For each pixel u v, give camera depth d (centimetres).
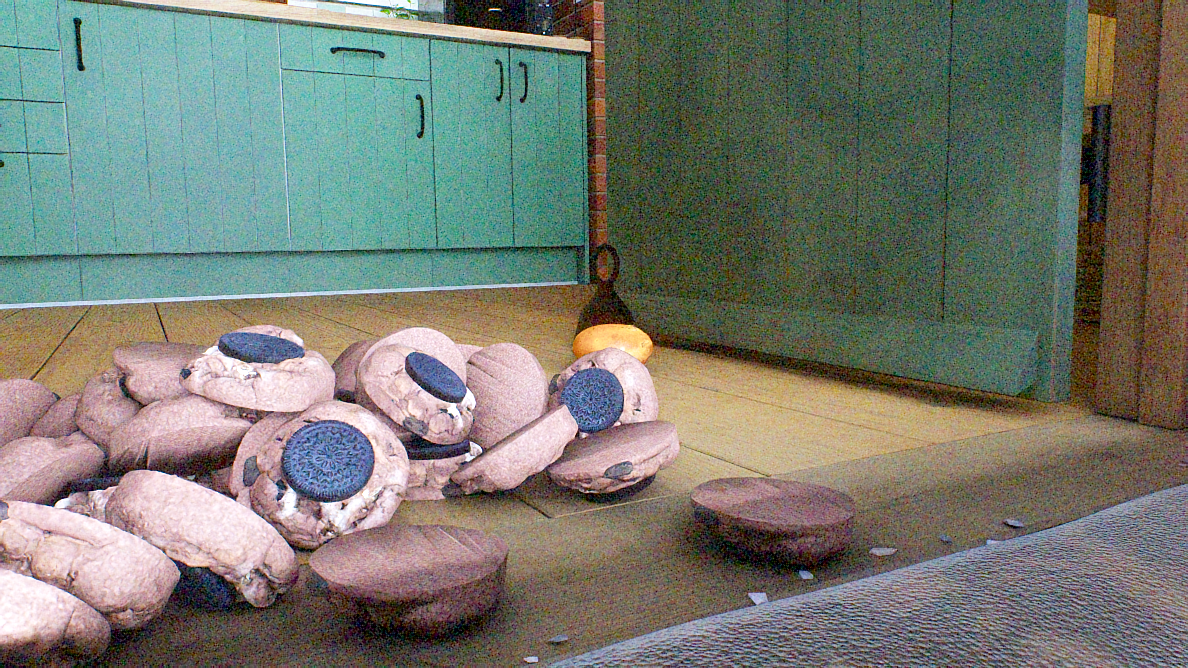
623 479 48.8
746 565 40.8
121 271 252.3
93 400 50.3
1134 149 69.9
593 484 48.7
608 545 43.8
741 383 93.4
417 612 32.1
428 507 50.8
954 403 80.2
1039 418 73.0
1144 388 69.3
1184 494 44.3
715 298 117.3
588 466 49.2
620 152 139.3
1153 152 68.6
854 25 90.6
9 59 229.2
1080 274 149.3
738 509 40.6
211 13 251.5
